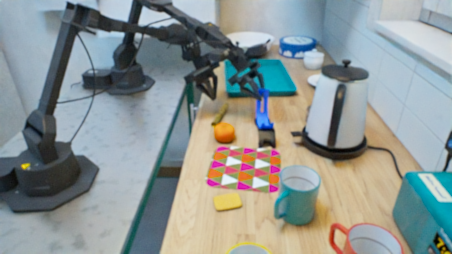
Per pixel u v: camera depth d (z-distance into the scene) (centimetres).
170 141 218.4
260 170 79.1
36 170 68.9
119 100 119.2
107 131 99.1
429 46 77.8
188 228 63.5
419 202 54.1
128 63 126.8
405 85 87.2
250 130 96.9
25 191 72.1
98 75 128.1
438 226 48.9
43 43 188.7
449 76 69.6
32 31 185.5
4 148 91.7
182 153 222.9
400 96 89.9
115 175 79.7
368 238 52.8
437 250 49.1
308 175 65.4
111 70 125.5
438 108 72.6
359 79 75.0
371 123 99.3
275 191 72.4
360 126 80.9
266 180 75.7
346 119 78.7
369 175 77.0
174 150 221.9
